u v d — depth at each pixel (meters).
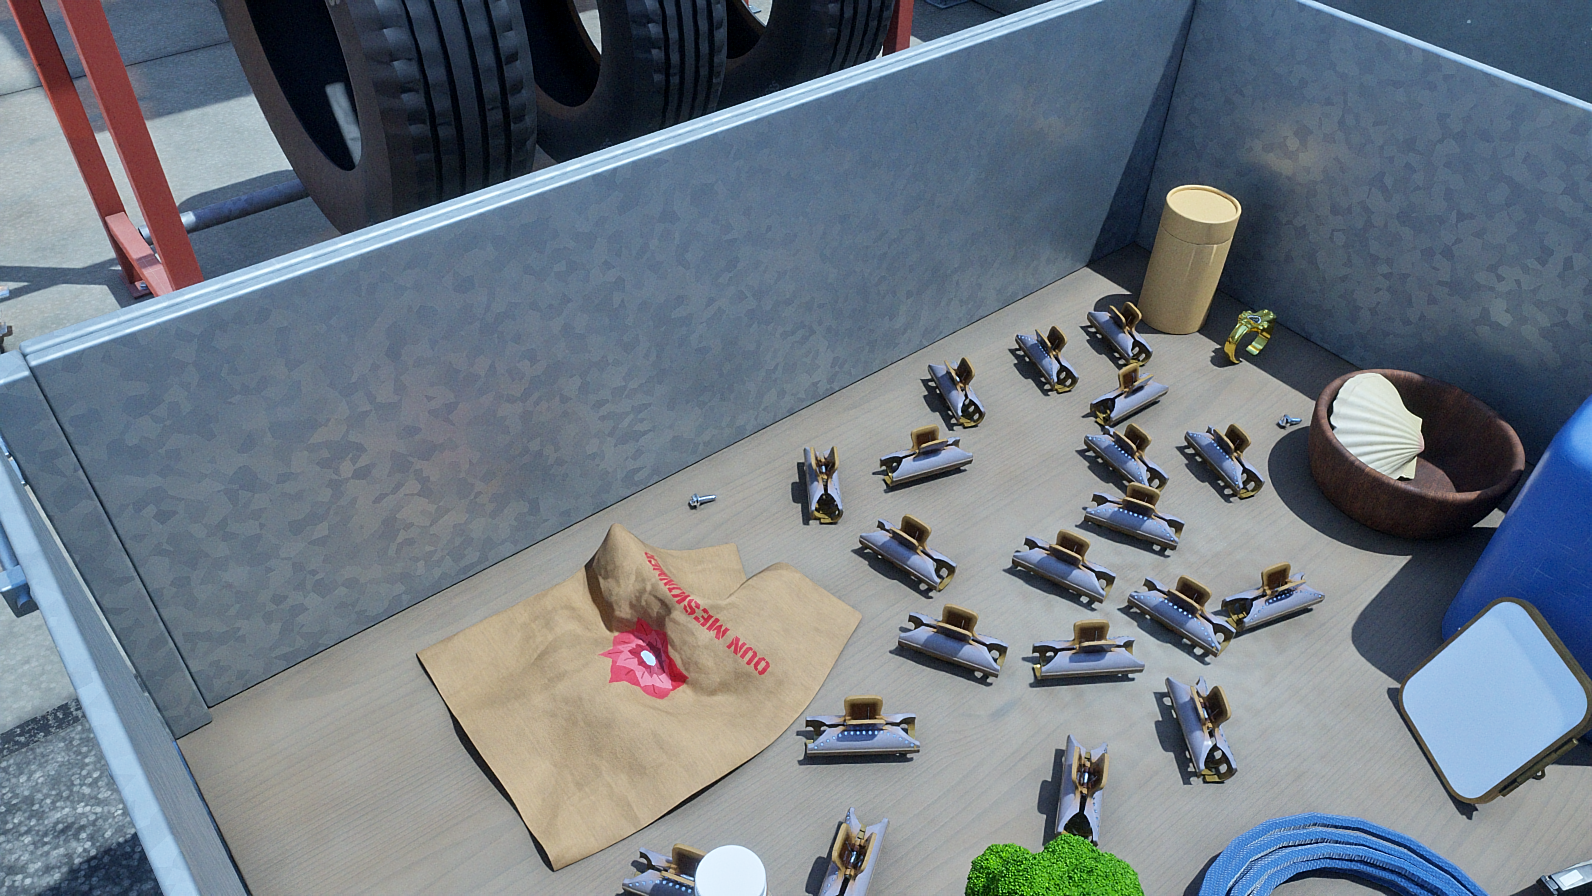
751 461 1.177
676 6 1.648
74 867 1.163
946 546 1.100
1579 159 1.059
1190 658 1.012
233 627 0.912
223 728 0.929
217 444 0.816
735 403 1.160
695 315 1.055
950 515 1.130
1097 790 0.866
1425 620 1.052
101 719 0.525
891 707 0.964
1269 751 0.945
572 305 0.955
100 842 1.183
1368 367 1.313
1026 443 1.211
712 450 1.177
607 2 1.640
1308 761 0.939
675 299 1.027
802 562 1.079
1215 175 1.366
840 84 1.022
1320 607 1.059
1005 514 1.134
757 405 1.185
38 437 0.719
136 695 0.754
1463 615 0.996
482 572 1.058
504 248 0.882
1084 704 0.973
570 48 2.122
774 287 1.103
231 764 0.905
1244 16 1.256
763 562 1.078
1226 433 1.174
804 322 1.160
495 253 0.879
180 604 0.869
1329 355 1.340
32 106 2.316
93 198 1.776
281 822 0.871
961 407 1.244
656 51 1.655
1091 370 1.305
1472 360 1.215
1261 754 0.943
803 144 1.025
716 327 1.081
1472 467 1.169
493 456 0.990
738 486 1.150
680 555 1.071
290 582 0.924
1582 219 1.078
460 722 0.921
